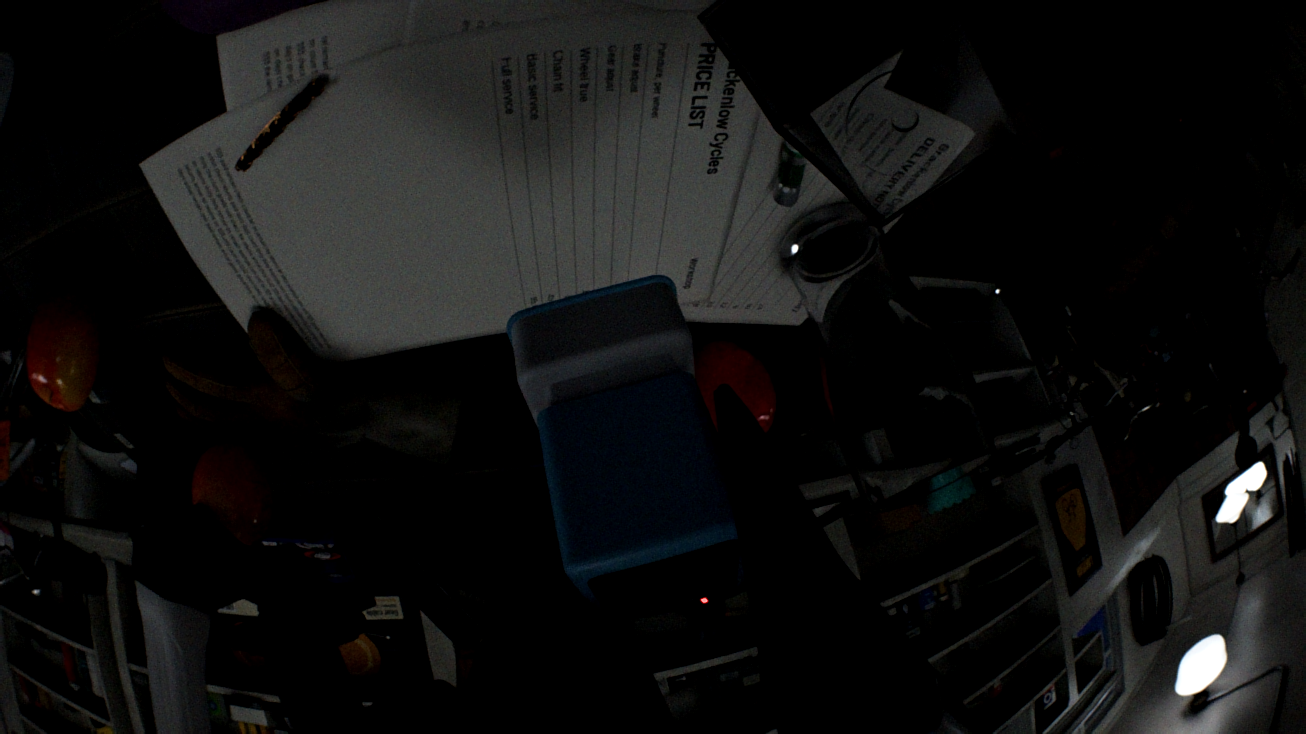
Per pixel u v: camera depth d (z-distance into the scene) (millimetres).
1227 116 1064
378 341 321
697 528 98
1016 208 1859
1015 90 1262
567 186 254
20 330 143
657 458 108
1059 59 1113
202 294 228
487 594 605
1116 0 796
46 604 673
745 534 86
